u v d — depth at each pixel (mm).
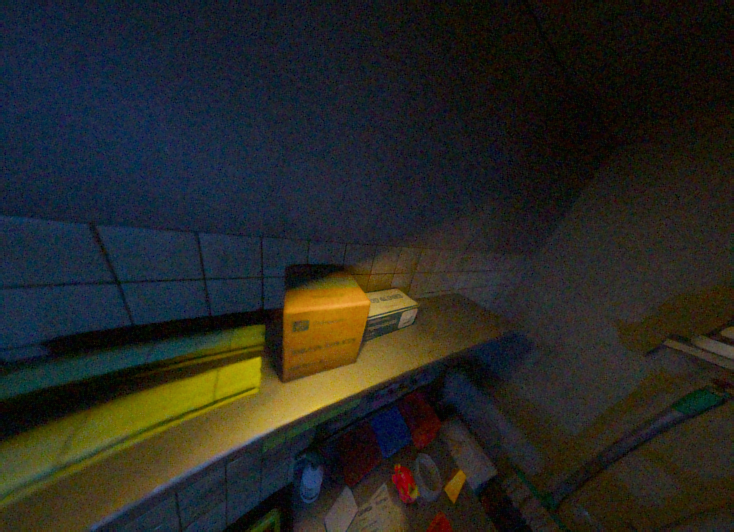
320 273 370
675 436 777
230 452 218
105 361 256
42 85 212
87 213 251
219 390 243
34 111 216
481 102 448
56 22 205
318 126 316
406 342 437
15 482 183
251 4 241
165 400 222
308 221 375
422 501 737
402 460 823
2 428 228
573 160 757
